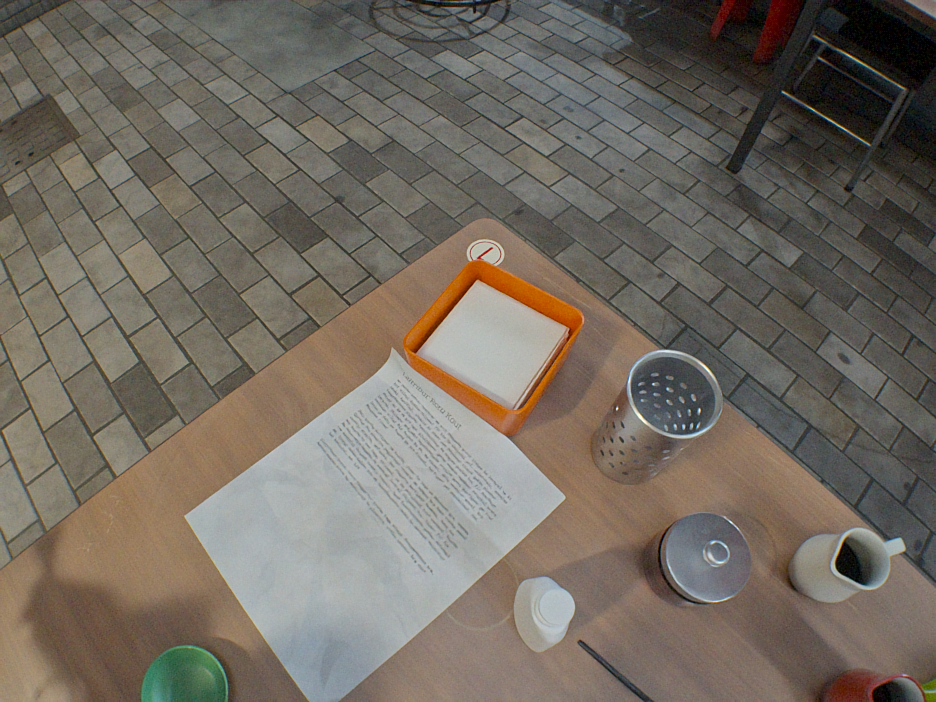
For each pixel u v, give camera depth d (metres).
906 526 1.204
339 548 0.475
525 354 0.513
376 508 0.492
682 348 1.443
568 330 0.528
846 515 0.488
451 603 0.454
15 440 1.297
